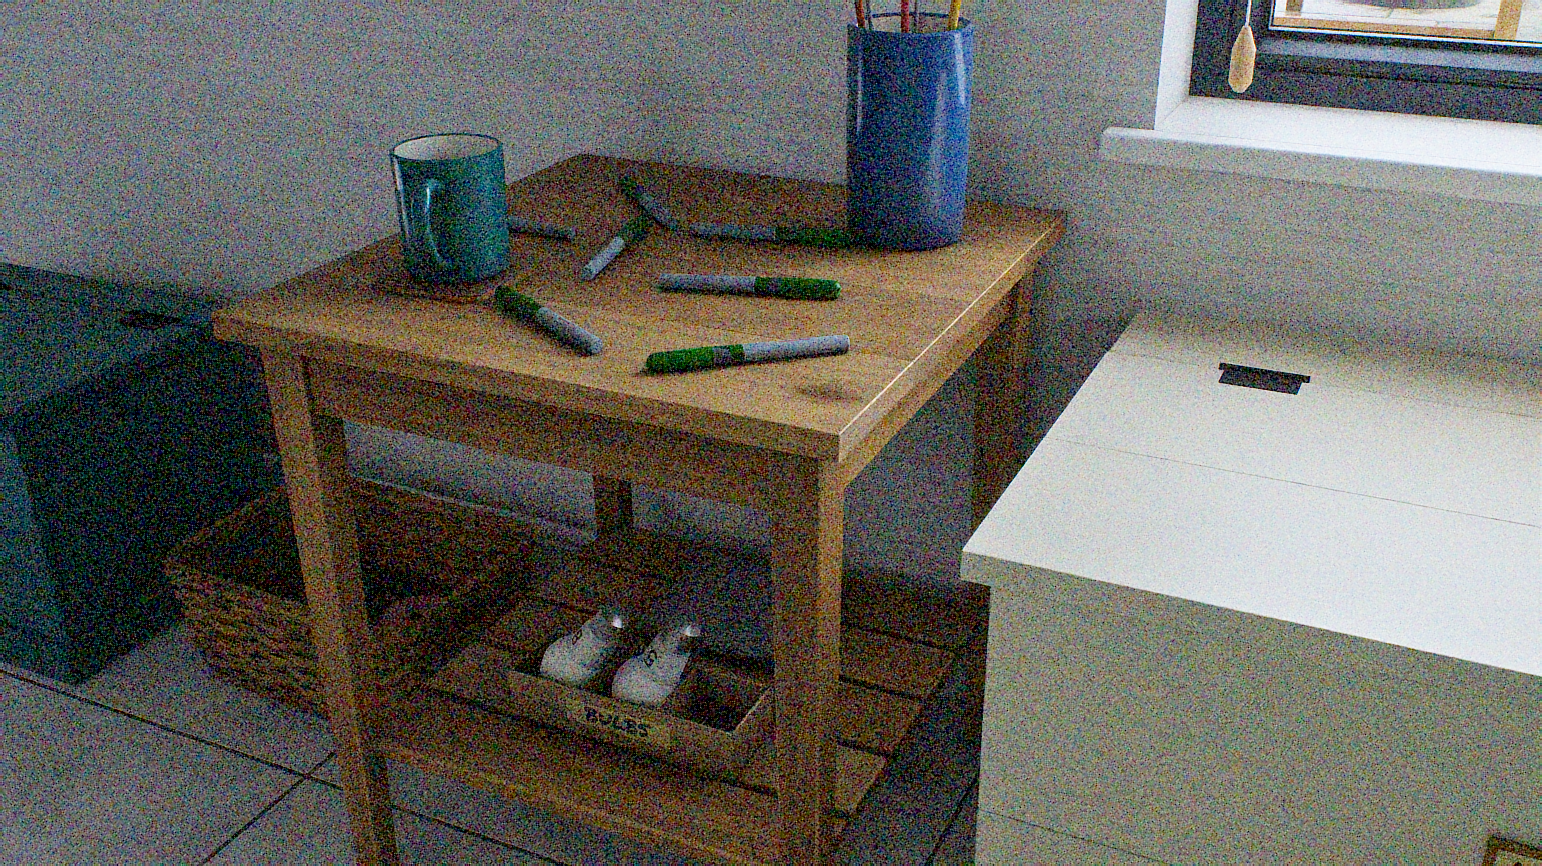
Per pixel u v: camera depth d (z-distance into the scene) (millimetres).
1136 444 1078
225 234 1806
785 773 1047
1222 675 920
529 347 1019
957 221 1208
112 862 1363
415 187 1062
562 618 1433
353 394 1092
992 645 986
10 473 1525
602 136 1516
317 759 1497
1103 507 991
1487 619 862
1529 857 870
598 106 1504
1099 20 1255
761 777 1211
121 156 1832
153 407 1654
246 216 1779
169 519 1704
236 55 1688
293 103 1678
